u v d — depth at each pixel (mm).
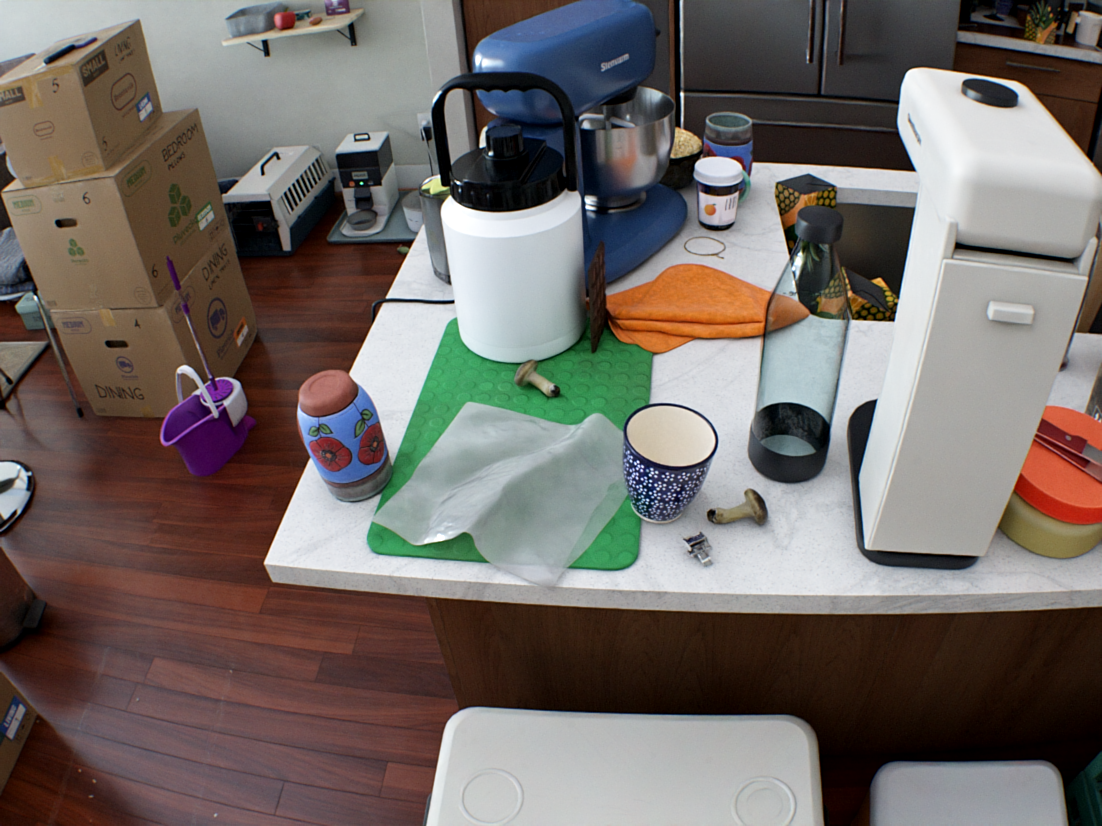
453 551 808
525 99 972
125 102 2002
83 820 1448
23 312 2919
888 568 756
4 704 1531
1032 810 1087
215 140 3466
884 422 714
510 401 974
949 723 1412
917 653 1262
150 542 2071
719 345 1037
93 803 1482
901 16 2081
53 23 3086
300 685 1728
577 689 1429
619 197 1210
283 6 3025
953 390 610
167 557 2028
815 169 1419
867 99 2296
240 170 3561
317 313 2849
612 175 1161
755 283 1141
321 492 887
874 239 1419
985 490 670
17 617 1796
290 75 3234
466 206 915
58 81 1752
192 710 1677
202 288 2379
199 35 3124
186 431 2137
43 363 2780
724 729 1147
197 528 2103
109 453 2359
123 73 1975
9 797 1474
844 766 1496
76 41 1852
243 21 2862
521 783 1106
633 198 1250
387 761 1583
